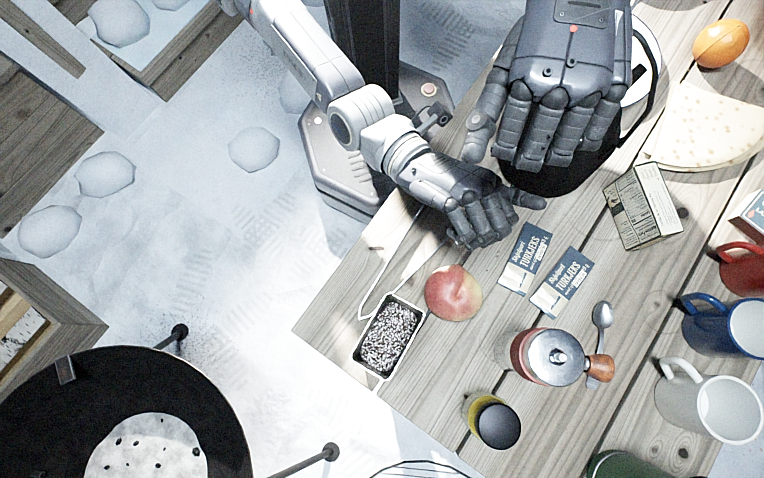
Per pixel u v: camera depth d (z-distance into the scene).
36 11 1.125
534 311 0.589
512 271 0.590
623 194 0.579
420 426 0.554
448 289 0.523
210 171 1.441
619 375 0.566
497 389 0.567
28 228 1.305
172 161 1.453
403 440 1.218
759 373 1.248
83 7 1.357
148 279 1.349
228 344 1.295
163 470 0.881
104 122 1.408
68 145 1.396
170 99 1.515
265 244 1.373
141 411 0.912
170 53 1.390
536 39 0.247
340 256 1.359
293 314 1.314
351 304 0.595
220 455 0.880
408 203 0.632
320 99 0.492
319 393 1.255
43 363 1.151
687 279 0.604
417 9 1.596
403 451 1.210
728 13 0.708
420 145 0.440
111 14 1.286
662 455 0.540
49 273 1.359
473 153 0.272
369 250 0.615
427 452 1.208
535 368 0.420
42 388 0.826
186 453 0.890
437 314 0.544
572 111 0.257
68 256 1.373
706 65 0.660
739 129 0.636
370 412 1.239
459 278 0.527
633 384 0.565
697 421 0.480
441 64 1.534
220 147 1.463
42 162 1.353
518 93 0.253
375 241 0.618
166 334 1.304
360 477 1.196
